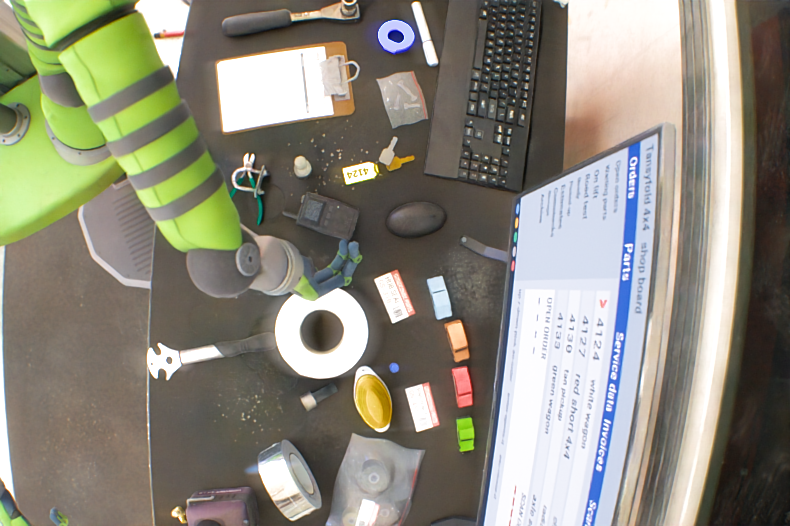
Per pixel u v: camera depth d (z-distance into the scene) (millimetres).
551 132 863
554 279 628
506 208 868
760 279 2189
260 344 802
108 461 1824
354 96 803
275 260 489
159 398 817
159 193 373
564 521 540
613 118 1200
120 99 310
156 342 804
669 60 934
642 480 1003
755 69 2051
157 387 814
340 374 861
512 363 766
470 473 921
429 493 914
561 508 552
